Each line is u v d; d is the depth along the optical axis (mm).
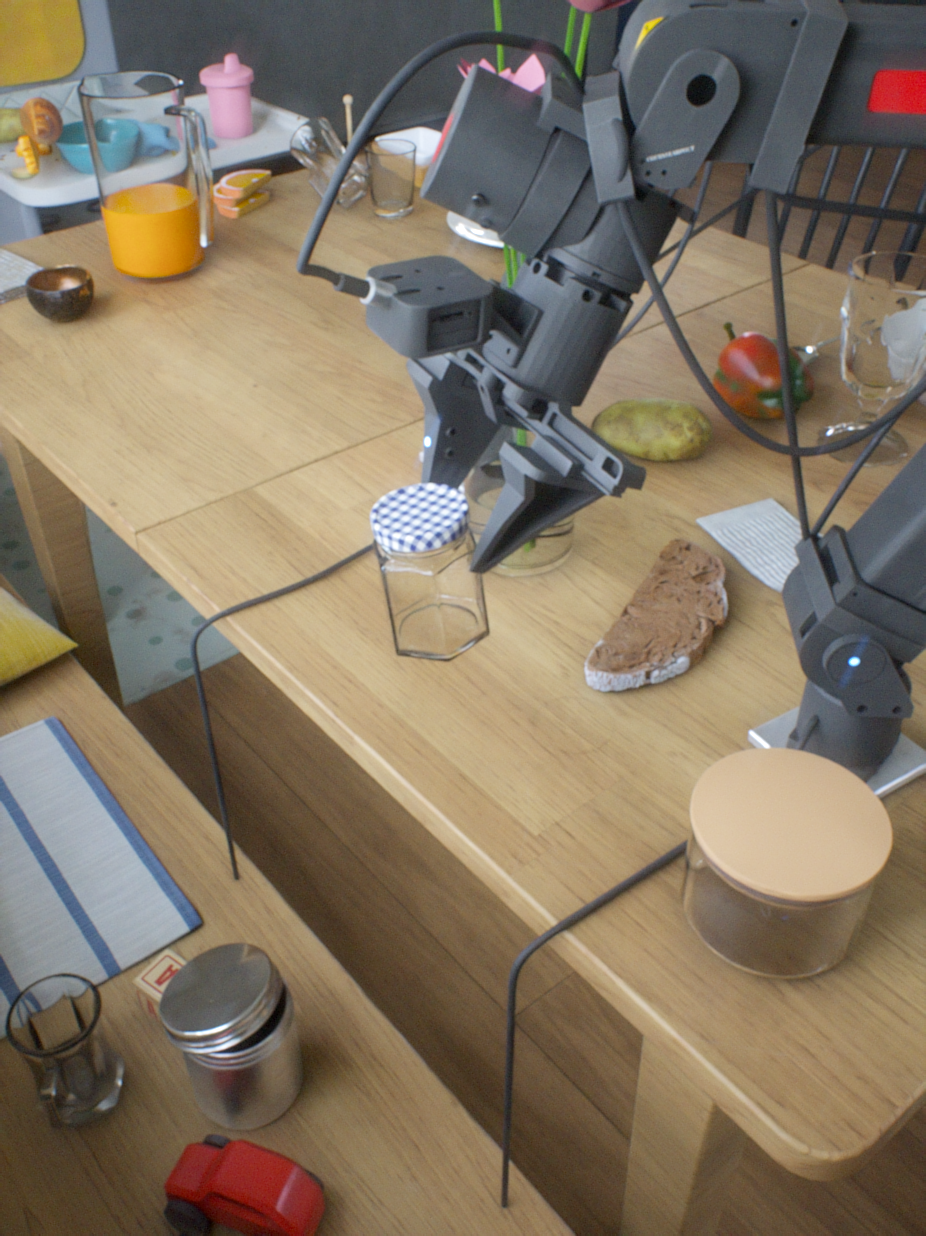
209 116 1882
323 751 1827
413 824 1707
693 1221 873
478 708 802
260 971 837
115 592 2153
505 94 512
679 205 538
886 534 640
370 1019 941
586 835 712
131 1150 858
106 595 2146
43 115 1544
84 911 1020
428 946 1541
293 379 1189
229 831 1013
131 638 2048
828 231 3543
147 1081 901
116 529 1011
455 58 4189
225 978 841
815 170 3990
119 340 1264
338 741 806
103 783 1148
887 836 608
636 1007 626
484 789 743
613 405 1051
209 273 1408
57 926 1008
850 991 626
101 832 1089
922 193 1703
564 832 714
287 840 1686
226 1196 771
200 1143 828
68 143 1677
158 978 926
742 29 474
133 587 2164
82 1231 813
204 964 860
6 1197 832
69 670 1281
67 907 1024
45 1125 874
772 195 510
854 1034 606
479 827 718
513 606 891
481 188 520
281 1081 853
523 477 547
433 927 1565
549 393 564
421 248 1464
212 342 1258
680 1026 610
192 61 3588
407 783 748
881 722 704
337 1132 867
